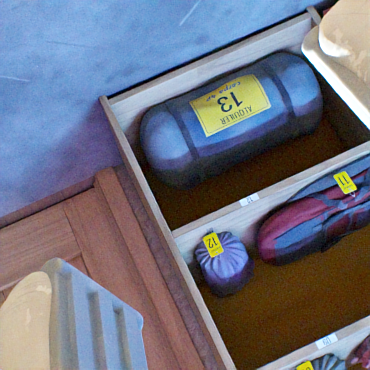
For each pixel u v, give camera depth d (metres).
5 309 0.090
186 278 1.743
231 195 2.213
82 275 0.092
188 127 1.996
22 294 0.088
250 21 1.998
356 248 2.096
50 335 0.082
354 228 2.010
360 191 1.852
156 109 2.044
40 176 2.190
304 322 2.022
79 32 1.762
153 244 2.183
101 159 2.250
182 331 2.047
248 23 2.001
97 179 2.300
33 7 1.638
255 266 2.108
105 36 1.811
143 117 2.061
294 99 2.008
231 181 2.233
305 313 2.032
